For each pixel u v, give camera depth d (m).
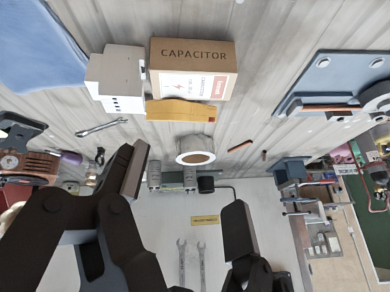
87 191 0.917
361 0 0.235
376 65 0.317
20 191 0.722
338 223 3.620
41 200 0.058
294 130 0.540
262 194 0.974
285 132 0.548
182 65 0.247
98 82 0.239
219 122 0.474
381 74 0.345
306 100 0.383
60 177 0.780
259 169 0.867
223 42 0.271
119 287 0.059
